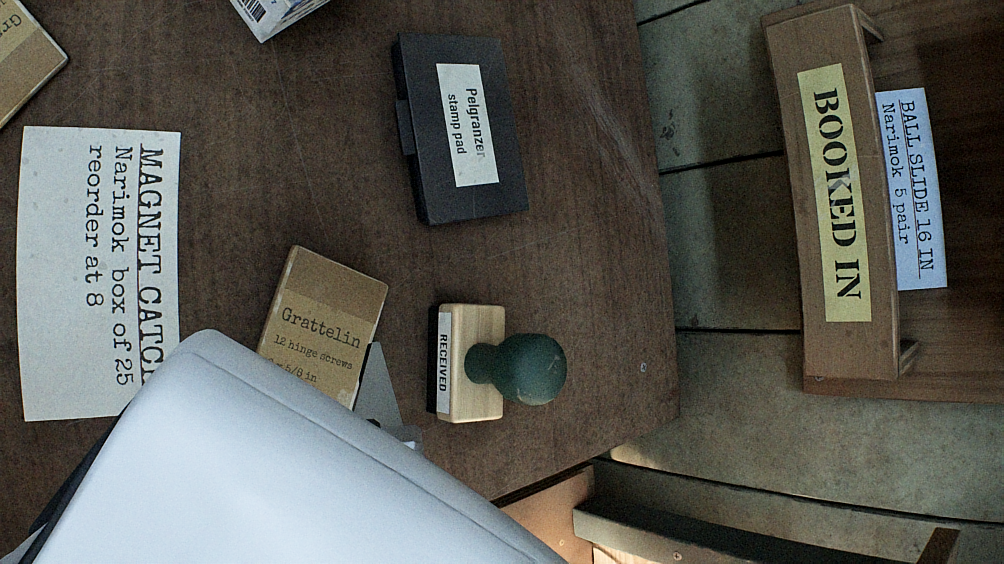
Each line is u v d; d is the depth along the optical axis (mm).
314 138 300
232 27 271
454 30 355
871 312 315
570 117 414
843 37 302
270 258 285
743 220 459
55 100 219
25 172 211
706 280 494
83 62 226
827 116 320
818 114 324
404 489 63
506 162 357
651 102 511
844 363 331
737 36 435
